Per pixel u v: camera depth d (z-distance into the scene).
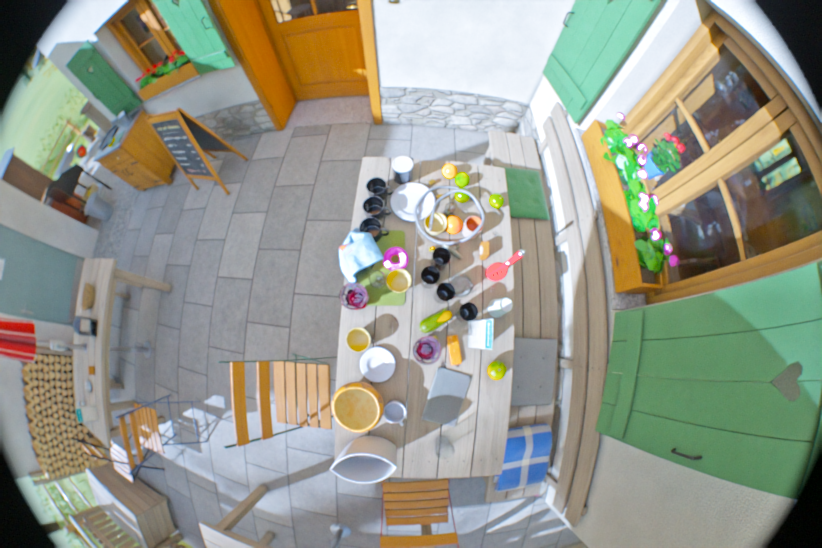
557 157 1.334
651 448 0.450
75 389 0.807
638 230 0.777
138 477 1.275
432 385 0.974
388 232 1.058
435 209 1.142
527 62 1.325
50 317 1.045
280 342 1.719
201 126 1.352
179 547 0.973
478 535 1.394
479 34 1.176
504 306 0.947
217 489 1.395
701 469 0.248
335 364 1.699
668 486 0.395
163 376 1.597
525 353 1.259
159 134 1.269
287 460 1.521
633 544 0.387
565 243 1.380
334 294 1.804
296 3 1.965
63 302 1.291
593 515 0.679
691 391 0.391
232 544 0.721
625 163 0.777
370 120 2.163
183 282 1.794
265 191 1.985
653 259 0.686
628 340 0.713
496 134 1.606
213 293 1.782
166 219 1.932
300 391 1.226
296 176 2.016
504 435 0.934
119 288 1.753
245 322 1.741
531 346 1.267
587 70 0.808
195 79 1.230
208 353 1.673
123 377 1.544
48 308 1.020
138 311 1.713
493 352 1.011
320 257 1.861
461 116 1.994
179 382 1.599
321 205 1.954
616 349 0.781
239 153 1.908
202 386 1.609
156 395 1.547
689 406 0.379
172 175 2.057
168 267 1.820
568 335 1.290
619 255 0.852
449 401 0.960
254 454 1.513
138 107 1.221
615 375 0.743
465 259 1.094
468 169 1.196
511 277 1.081
